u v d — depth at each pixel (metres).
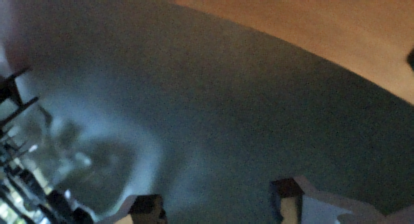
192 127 1.604
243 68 1.216
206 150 1.693
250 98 1.309
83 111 1.999
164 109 1.598
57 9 1.404
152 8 1.183
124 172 2.380
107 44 1.438
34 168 4.157
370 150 1.198
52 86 1.979
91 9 1.313
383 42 0.280
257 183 1.721
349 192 1.452
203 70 1.310
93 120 2.017
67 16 1.412
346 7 0.277
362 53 0.305
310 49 0.337
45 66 1.844
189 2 0.361
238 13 0.346
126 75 1.539
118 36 1.370
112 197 3.012
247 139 1.495
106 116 1.900
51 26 1.523
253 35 1.091
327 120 1.205
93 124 2.057
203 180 1.934
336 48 0.319
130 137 1.944
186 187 2.098
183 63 1.328
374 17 0.267
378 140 1.140
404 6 0.235
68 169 3.107
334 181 1.442
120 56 1.459
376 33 0.278
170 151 1.853
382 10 0.255
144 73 1.473
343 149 1.271
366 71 0.317
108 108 1.825
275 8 0.320
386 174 1.244
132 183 2.469
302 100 1.196
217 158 1.704
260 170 1.624
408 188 1.229
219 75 1.293
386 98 0.991
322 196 0.066
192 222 2.541
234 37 1.132
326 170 1.412
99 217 4.074
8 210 5.630
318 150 1.344
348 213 0.053
